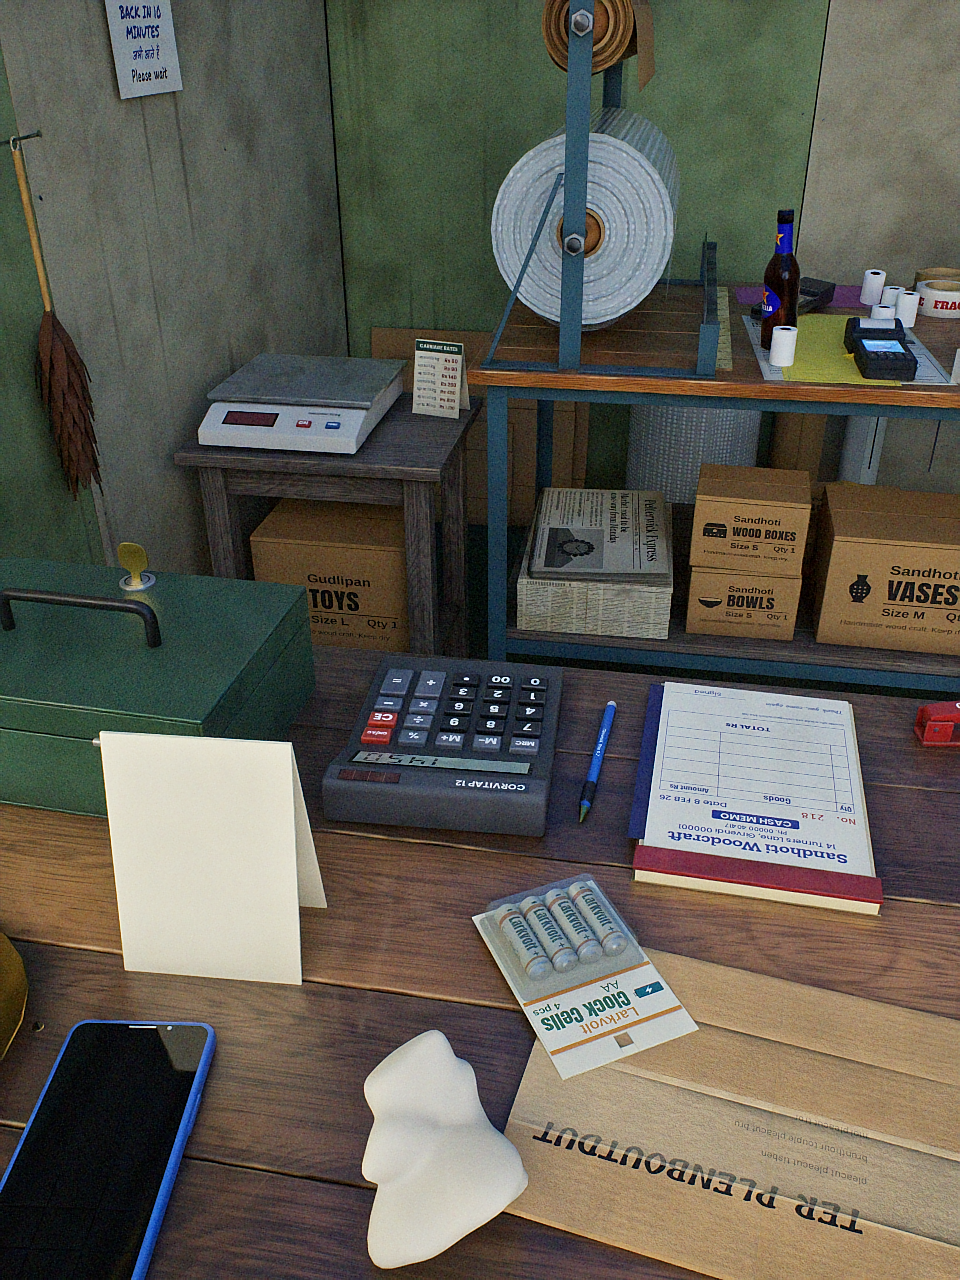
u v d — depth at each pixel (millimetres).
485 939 605
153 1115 506
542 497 2288
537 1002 566
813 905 632
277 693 761
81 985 586
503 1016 566
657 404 1786
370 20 2686
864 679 1972
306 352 2768
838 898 626
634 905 635
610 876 657
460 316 3017
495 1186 440
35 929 621
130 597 781
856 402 1695
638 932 617
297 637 789
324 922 625
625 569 1983
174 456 1965
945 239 2701
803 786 713
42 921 627
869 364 1710
